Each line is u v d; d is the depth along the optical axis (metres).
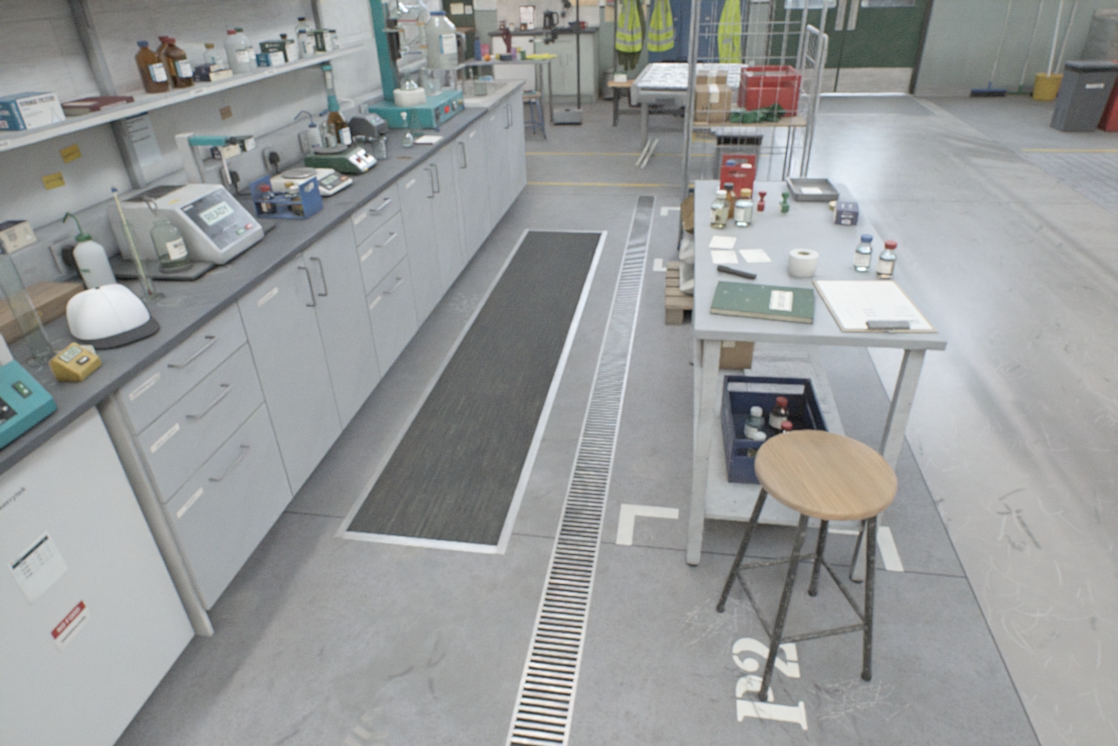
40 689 1.512
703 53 9.056
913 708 1.795
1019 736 1.723
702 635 2.007
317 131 3.464
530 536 2.375
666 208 5.439
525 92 7.521
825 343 1.741
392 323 3.200
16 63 2.036
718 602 2.066
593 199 5.703
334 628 2.068
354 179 2.994
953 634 1.984
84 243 2.143
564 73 9.338
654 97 6.108
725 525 2.392
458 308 3.970
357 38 4.111
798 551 1.638
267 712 1.840
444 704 1.844
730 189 2.466
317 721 1.813
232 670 1.954
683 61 7.831
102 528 1.654
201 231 2.103
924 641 1.967
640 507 2.483
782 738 1.736
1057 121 7.322
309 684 1.908
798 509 1.566
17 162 2.039
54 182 2.163
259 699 1.873
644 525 2.404
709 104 3.885
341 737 1.774
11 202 2.028
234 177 2.785
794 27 9.215
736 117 3.882
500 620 2.075
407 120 3.865
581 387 3.194
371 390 3.017
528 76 9.415
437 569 2.258
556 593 2.159
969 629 1.997
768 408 2.541
